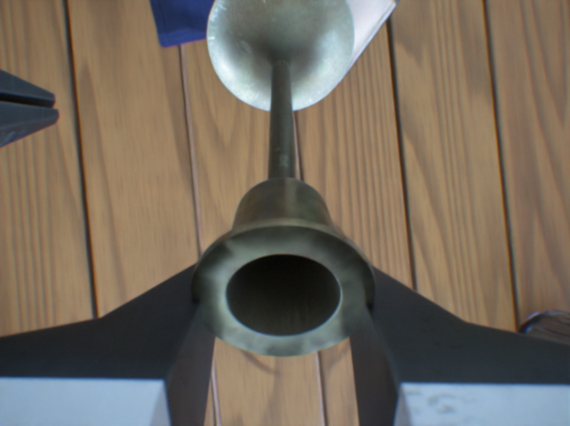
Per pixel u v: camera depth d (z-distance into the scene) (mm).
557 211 409
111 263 375
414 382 67
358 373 99
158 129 380
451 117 402
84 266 374
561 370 69
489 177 404
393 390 68
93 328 80
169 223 380
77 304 372
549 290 408
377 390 79
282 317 101
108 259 375
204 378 97
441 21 403
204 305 92
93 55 377
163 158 380
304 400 387
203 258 85
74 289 372
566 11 413
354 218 393
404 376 68
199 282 88
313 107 392
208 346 102
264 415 384
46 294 370
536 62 410
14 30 372
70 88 376
